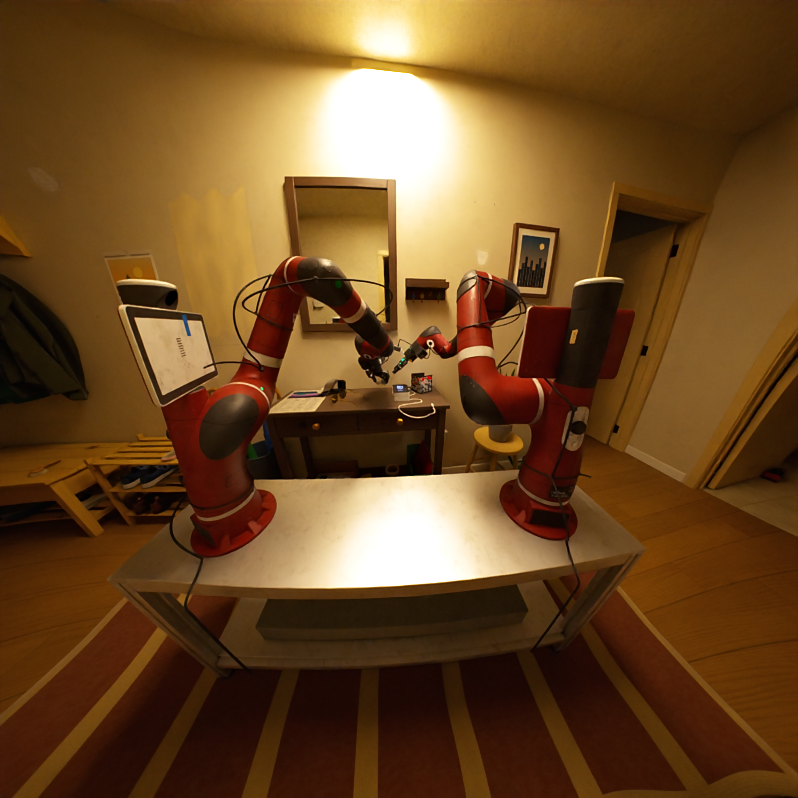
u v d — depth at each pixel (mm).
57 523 1007
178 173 786
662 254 1350
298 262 476
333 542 456
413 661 543
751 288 1009
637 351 1585
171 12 623
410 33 667
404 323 1152
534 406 460
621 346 405
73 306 886
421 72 778
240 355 1093
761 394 1014
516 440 1241
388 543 457
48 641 619
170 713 491
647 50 707
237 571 380
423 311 1143
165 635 628
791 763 470
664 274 1476
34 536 940
